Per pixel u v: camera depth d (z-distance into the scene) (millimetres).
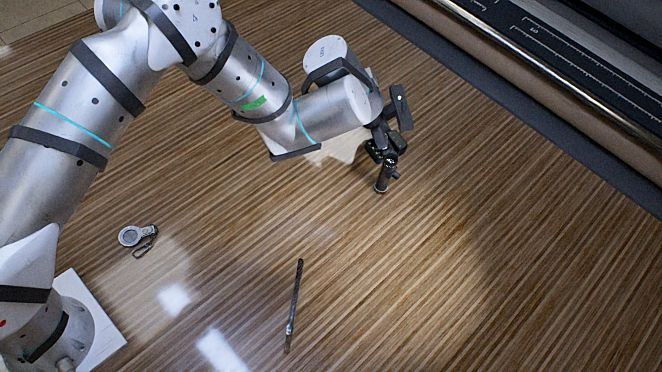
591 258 1088
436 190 1151
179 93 1241
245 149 1163
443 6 1449
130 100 577
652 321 1016
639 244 1122
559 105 1411
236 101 813
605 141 1363
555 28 1422
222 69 748
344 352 919
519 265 1060
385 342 937
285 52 1366
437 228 1093
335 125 913
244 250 1016
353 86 897
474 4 1445
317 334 933
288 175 1133
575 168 1233
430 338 950
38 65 1249
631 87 1308
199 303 944
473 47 1521
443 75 1378
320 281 994
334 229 1065
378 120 1089
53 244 560
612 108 1250
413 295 997
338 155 1180
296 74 1321
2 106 1163
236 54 753
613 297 1039
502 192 1167
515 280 1039
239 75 772
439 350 939
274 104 848
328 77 935
